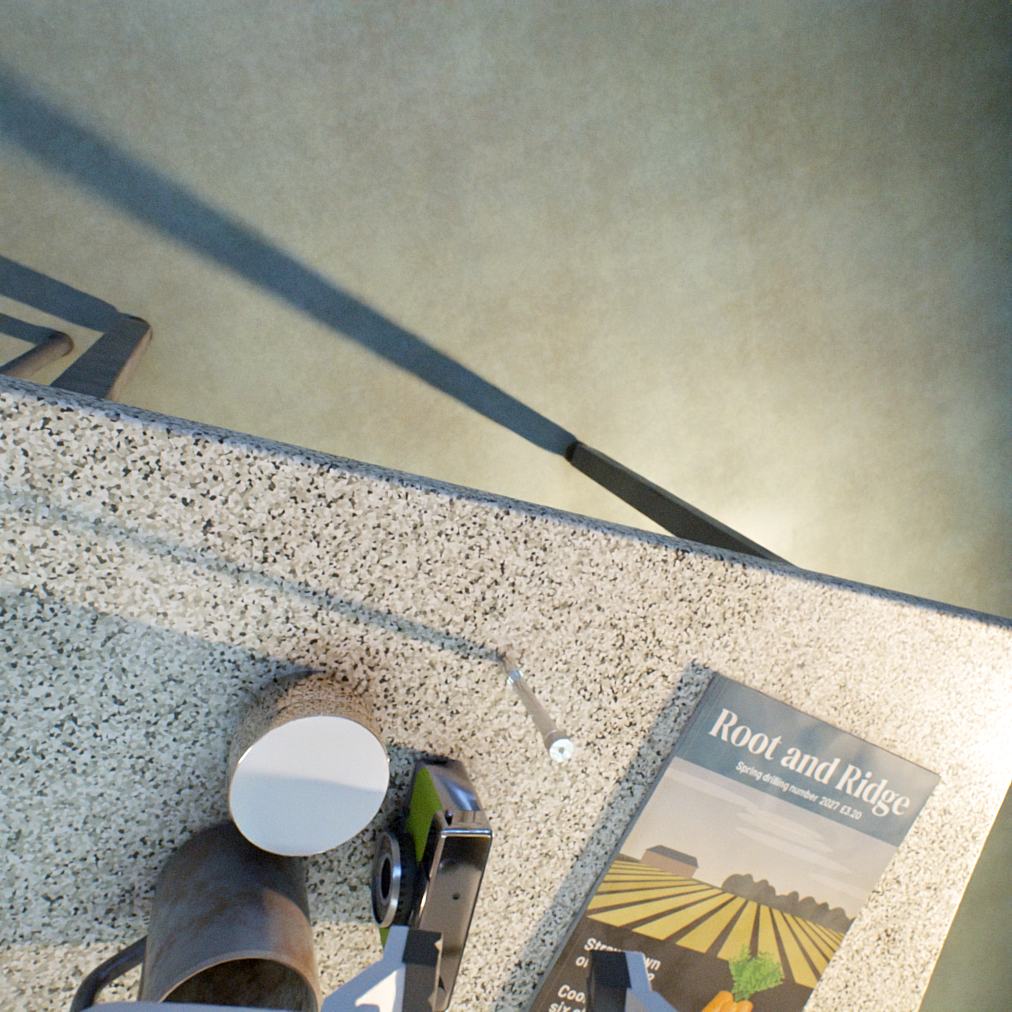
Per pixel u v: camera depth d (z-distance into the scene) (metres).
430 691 0.493
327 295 1.134
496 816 0.529
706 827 0.576
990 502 1.576
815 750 0.587
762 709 0.564
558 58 1.145
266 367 1.135
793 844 0.603
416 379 1.199
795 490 1.444
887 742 0.612
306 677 0.459
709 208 1.265
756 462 1.406
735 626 0.547
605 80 1.171
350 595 0.463
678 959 0.598
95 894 0.464
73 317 1.054
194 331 1.098
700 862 0.582
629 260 1.248
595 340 1.265
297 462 0.436
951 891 0.670
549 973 0.567
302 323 1.134
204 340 1.104
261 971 0.469
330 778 0.434
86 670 0.432
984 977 1.905
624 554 0.508
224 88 1.039
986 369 1.494
